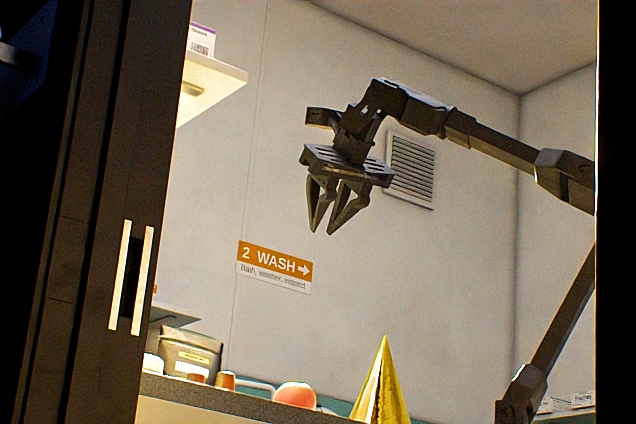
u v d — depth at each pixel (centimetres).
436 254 437.1
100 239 138.7
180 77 152.5
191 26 185.3
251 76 407.2
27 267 138.5
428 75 456.1
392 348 415.0
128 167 143.0
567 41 439.3
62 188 139.1
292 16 423.9
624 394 57.9
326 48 429.6
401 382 413.8
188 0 156.1
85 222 139.4
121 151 143.0
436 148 447.0
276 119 409.1
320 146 164.1
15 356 133.8
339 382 398.6
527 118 475.9
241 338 380.5
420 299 427.6
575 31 432.2
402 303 422.4
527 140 472.3
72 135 141.2
